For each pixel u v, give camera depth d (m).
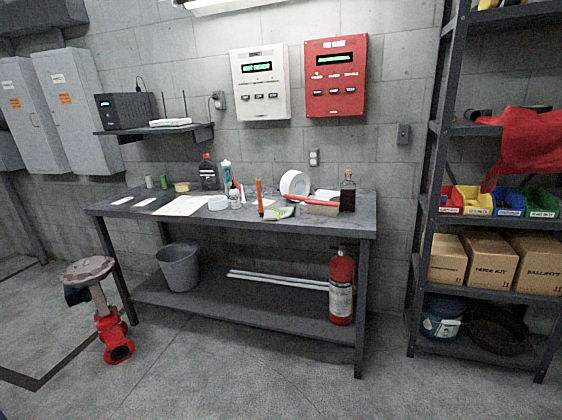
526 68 1.188
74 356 1.732
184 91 1.707
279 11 1.386
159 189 1.839
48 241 2.773
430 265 1.365
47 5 1.621
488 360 1.427
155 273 2.099
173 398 1.443
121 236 2.408
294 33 1.404
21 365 1.699
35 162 2.158
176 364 1.630
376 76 1.367
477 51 1.215
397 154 1.476
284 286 1.851
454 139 1.370
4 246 2.940
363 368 1.525
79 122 1.868
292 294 1.771
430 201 1.209
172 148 1.895
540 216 1.132
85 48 1.801
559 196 1.244
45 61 1.760
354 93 1.345
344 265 1.368
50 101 1.874
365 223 1.163
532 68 1.182
